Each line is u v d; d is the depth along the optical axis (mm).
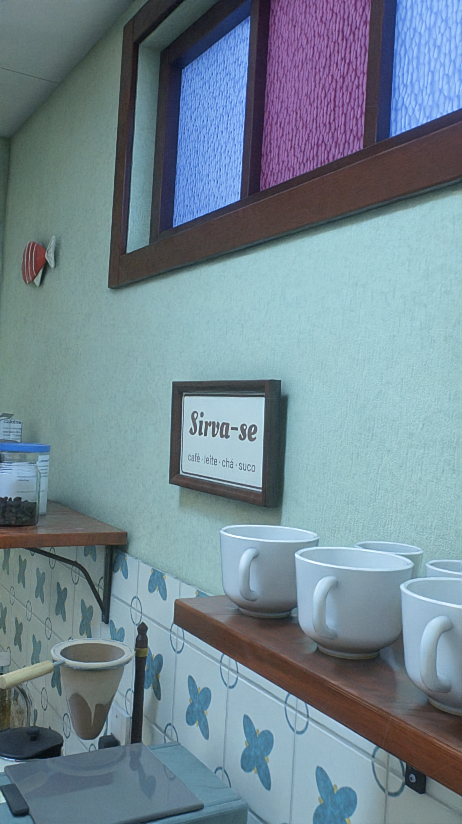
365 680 462
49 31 1555
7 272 2144
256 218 974
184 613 621
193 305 1144
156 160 1391
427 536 708
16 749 1225
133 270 1315
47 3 1446
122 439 1354
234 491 963
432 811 672
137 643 1111
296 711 853
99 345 1479
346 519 810
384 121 881
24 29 1552
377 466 772
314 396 870
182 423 1111
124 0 1420
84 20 1503
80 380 1563
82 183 1621
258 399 935
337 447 829
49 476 1709
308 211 876
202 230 1101
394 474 750
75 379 1591
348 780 771
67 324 1656
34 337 1873
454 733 389
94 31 1545
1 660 1655
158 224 1369
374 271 792
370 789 742
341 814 777
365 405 793
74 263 1637
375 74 882
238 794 947
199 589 1069
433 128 785
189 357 1146
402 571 494
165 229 1374
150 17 1312
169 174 1375
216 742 1000
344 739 779
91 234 1554
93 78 1596
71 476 1580
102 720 1064
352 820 762
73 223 1658
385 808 723
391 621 494
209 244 1080
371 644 491
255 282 994
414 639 419
